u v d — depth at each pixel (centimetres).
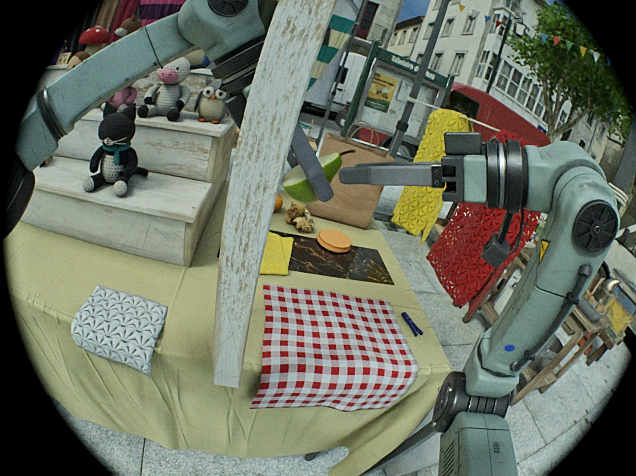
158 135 58.0
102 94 19.3
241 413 50.5
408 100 100.4
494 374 25.0
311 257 76.0
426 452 99.4
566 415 130.9
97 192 46.6
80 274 42.4
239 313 29.3
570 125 694.1
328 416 55.0
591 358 188.1
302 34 17.2
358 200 94.4
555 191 18.0
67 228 47.3
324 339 53.2
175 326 43.9
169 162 61.9
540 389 153.6
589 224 13.8
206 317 48.4
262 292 59.4
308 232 87.2
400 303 70.2
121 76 20.0
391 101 260.2
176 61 54.0
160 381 42.8
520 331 21.0
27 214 42.4
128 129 46.1
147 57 21.1
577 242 14.8
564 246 15.8
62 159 52.0
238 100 25.7
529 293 19.6
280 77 18.7
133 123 47.4
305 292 63.5
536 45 732.4
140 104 66.7
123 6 154.3
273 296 59.2
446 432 26.7
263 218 24.2
